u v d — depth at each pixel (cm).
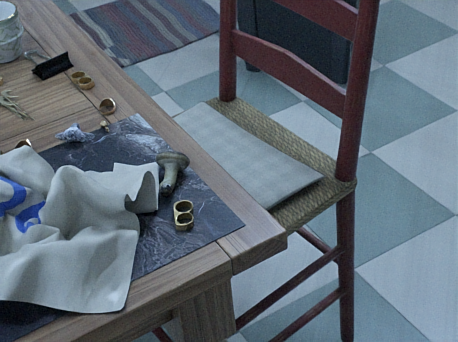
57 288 73.0
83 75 106.0
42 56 111.0
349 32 118.5
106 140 94.3
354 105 121.7
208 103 151.8
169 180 84.9
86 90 103.6
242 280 175.2
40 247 72.6
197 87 238.4
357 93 120.4
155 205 82.5
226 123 142.0
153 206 82.6
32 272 72.3
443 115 217.0
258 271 176.9
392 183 196.7
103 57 109.9
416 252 177.7
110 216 80.1
